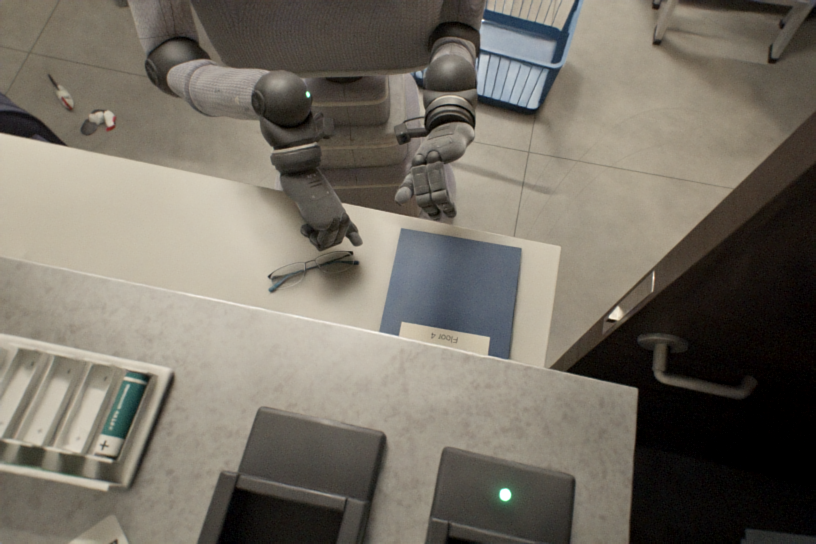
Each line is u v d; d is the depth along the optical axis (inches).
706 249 22.48
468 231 35.53
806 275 22.35
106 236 34.94
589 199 78.26
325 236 31.00
